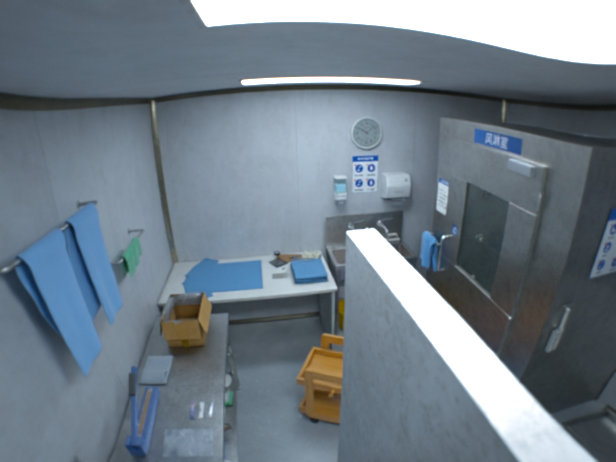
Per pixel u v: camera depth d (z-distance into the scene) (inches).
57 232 39.17
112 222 70.50
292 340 128.49
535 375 67.58
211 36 22.50
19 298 35.01
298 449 81.15
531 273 64.47
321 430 87.78
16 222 35.75
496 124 82.51
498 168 71.83
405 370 12.50
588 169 46.51
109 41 17.89
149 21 15.46
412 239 138.90
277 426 89.25
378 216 129.39
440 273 105.79
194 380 68.34
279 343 126.80
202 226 121.21
